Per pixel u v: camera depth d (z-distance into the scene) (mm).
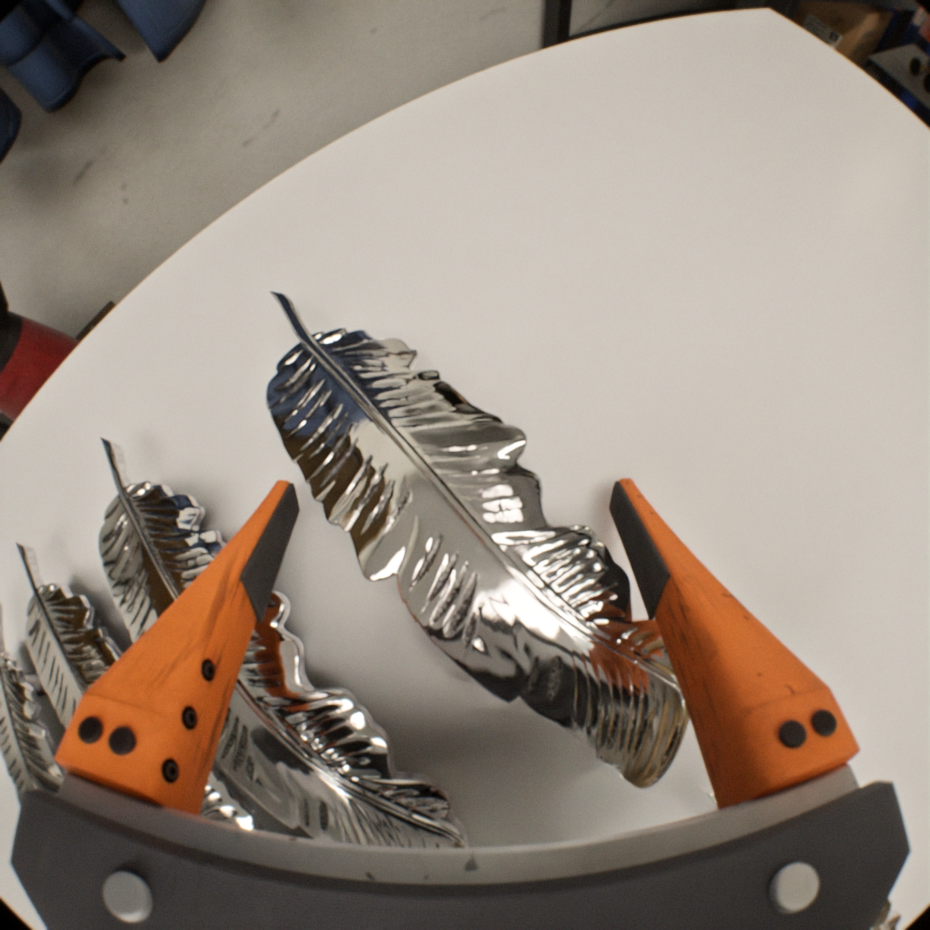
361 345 110
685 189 142
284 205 148
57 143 316
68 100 233
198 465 126
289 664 90
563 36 622
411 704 108
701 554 112
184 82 381
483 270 136
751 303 129
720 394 123
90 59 235
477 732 105
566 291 132
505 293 133
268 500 97
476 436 100
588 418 123
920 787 83
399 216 143
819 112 158
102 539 103
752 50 174
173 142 443
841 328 126
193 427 129
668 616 77
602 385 125
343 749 85
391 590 115
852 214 139
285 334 134
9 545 123
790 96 161
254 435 127
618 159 146
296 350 112
